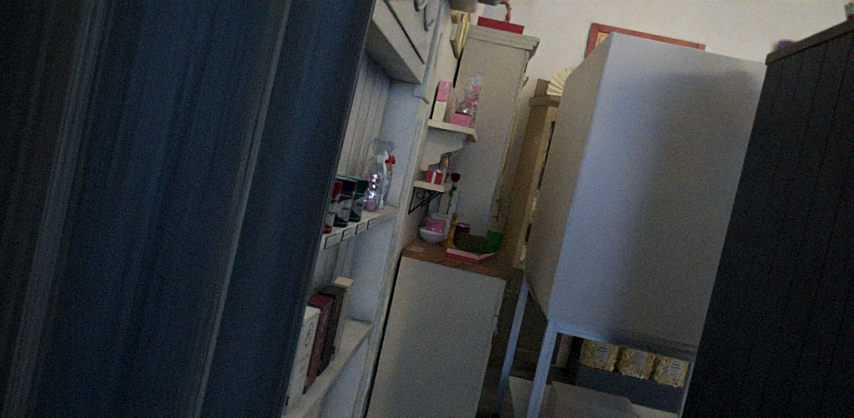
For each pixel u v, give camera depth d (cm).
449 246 333.0
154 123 38.8
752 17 515.2
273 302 62.4
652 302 259.3
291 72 60.1
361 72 137.7
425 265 299.9
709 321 213.0
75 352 39.0
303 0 59.6
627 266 259.3
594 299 260.5
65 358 38.8
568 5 524.9
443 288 299.7
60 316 38.3
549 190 343.1
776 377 162.2
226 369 61.8
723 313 203.3
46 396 38.6
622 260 259.3
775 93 201.3
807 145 173.2
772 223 183.4
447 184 337.7
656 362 485.2
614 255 259.4
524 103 530.2
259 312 62.1
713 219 256.7
